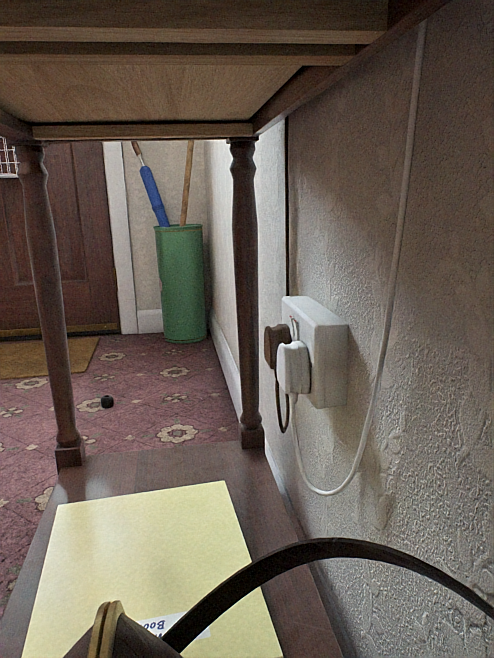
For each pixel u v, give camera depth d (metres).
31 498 0.982
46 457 1.139
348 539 0.234
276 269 0.771
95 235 2.060
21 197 1.985
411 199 0.328
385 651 0.429
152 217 2.075
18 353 1.921
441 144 0.288
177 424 1.284
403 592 0.384
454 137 0.275
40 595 0.476
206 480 0.713
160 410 1.373
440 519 0.319
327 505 0.578
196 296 1.974
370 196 0.394
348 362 0.472
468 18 0.255
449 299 0.291
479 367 0.266
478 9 0.247
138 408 1.391
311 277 0.578
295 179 0.620
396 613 0.400
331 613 0.570
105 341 2.070
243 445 0.795
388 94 0.351
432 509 0.329
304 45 0.293
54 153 1.965
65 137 0.625
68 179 2.000
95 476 0.733
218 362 1.758
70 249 2.062
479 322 0.264
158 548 0.535
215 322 1.942
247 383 0.775
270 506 0.648
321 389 0.477
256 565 0.271
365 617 0.474
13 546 0.846
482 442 0.268
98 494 0.687
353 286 0.445
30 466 1.102
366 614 0.471
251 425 0.791
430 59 0.293
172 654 0.245
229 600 0.281
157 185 2.047
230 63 0.305
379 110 0.367
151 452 0.797
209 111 0.584
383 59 0.355
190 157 1.780
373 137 0.381
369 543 0.223
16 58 0.280
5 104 0.504
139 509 0.604
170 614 0.449
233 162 0.696
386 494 0.403
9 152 1.942
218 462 0.760
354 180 0.425
